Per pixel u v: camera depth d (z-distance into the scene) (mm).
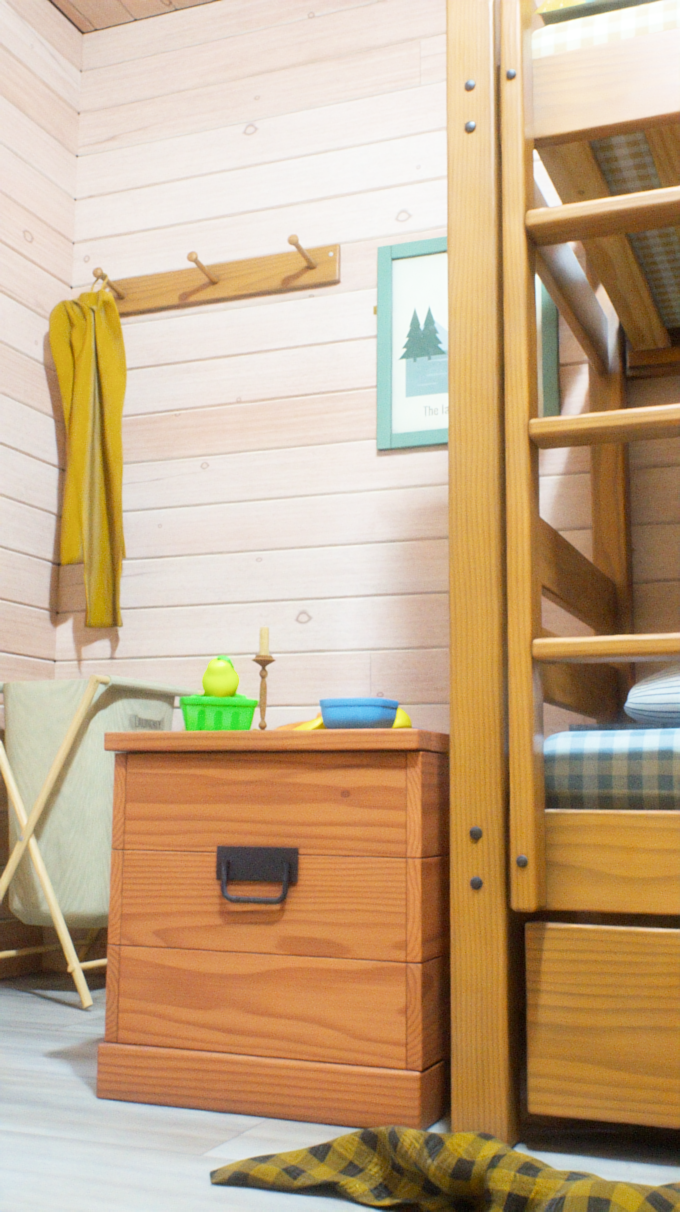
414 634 2789
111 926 1791
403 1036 1614
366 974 1644
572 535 2690
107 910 2608
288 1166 1367
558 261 2182
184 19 3272
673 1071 1457
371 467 2887
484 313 1670
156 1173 1413
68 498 2989
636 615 2615
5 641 2947
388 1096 1602
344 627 2853
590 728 1667
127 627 3064
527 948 1539
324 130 3066
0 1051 2076
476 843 1569
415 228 2936
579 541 2682
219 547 3003
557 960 1523
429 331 2873
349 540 2880
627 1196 1124
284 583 2925
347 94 3057
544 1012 1520
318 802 1704
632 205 1552
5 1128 1597
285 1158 1386
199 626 2991
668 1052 1462
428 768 1686
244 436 3023
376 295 2948
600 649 1486
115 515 2994
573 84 1682
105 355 3027
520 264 1603
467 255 1692
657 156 1827
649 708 1775
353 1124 1614
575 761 1595
